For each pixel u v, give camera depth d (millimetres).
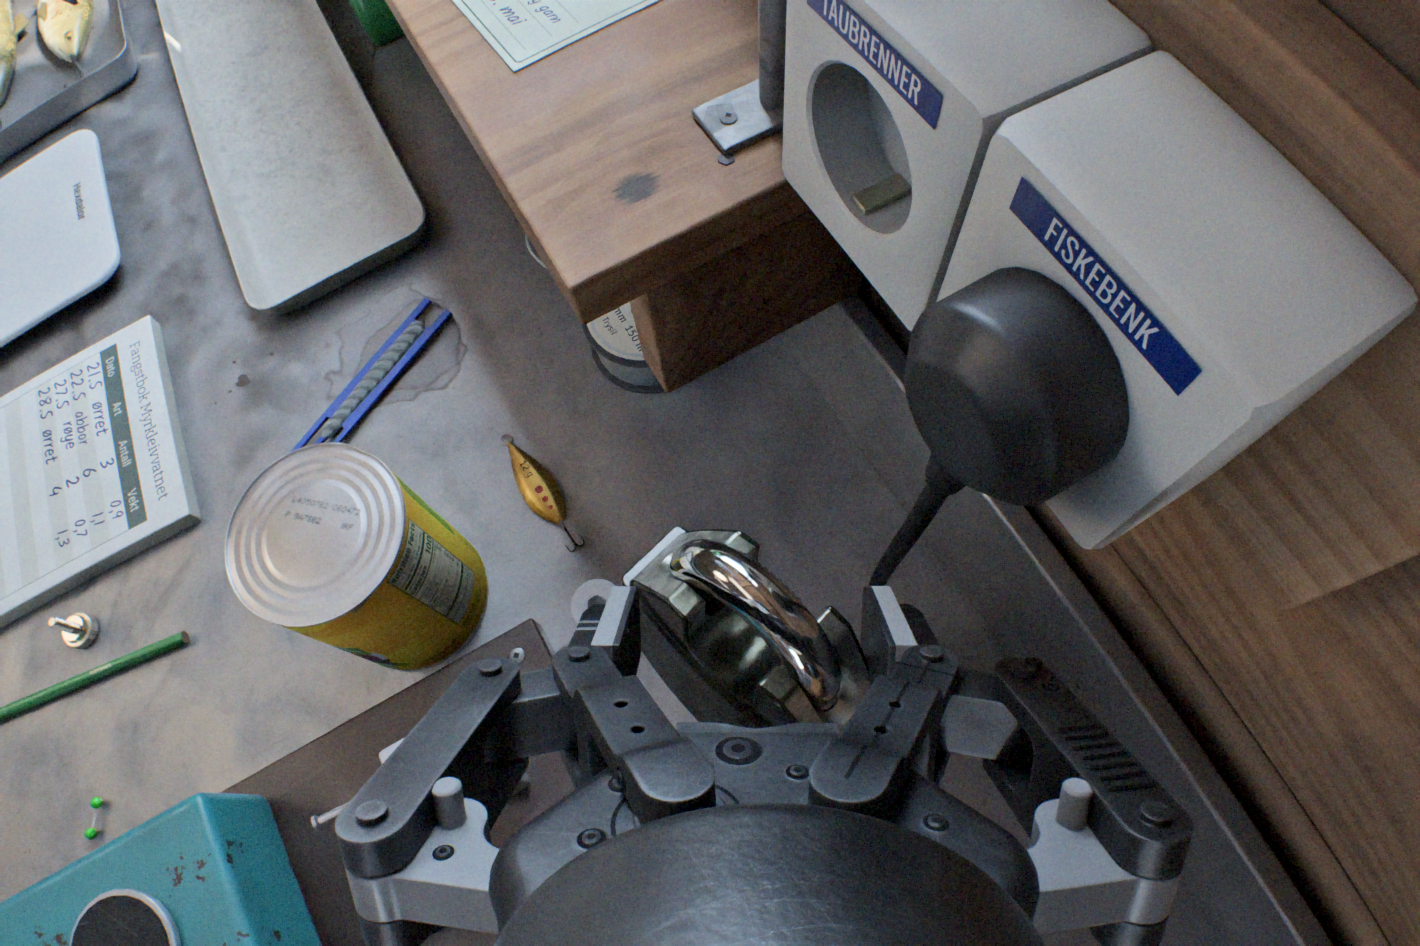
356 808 123
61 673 389
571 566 395
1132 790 124
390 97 525
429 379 439
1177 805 119
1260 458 164
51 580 396
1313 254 116
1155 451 133
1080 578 306
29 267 473
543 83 262
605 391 430
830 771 120
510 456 415
